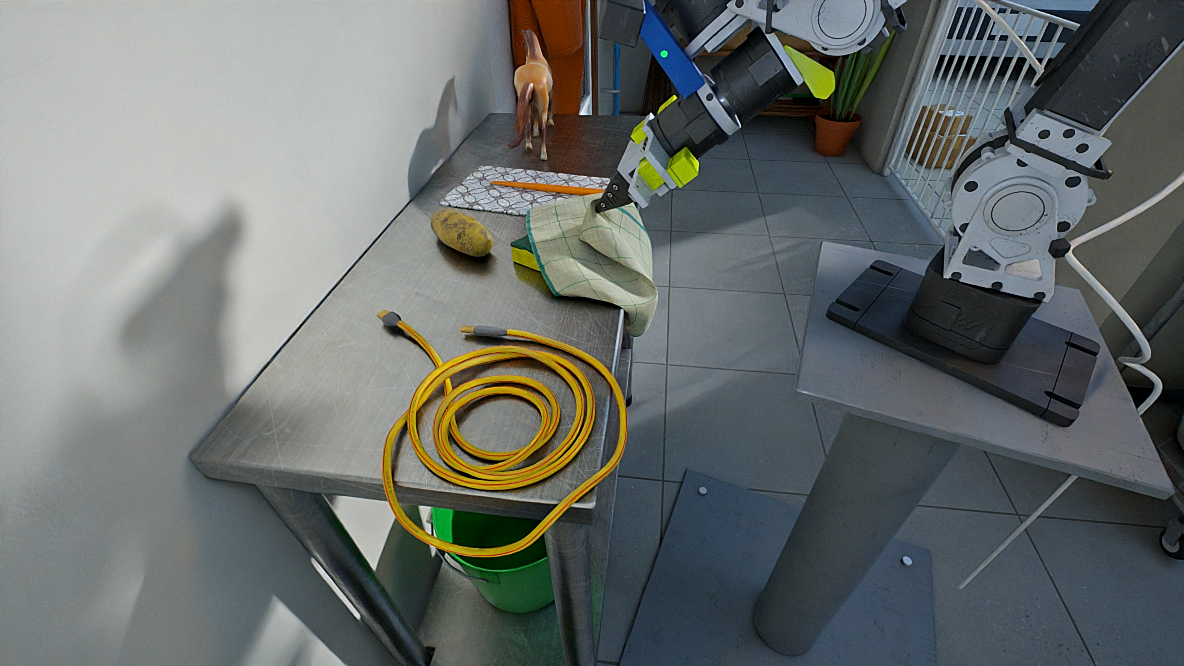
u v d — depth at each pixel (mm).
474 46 898
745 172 2558
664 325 1660
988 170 376
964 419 409
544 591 747
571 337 470
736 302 1745
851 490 606
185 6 354
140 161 332
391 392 423
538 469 357
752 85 427
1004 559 1051
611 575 1051
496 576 643
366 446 381
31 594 284
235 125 406
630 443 1306
